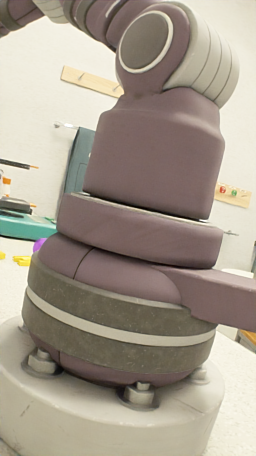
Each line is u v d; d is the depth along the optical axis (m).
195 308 0.204
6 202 0.855
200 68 0.213
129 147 0.213
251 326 0.199
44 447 0.189
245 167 2.621
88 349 0.199
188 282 0.204
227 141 2.502
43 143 1.950
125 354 0.197
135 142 0.212
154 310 0.196
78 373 0.211
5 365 0.213
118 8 0.254
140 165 0.212
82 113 2.013
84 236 0.212
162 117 0.208
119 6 0.254
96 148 0.232
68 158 2.030
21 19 0.359
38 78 1.864
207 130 0.216
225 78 0.231
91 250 0.213
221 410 0.303
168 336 0.202
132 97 0.231
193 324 0.208
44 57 1.853
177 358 0.208
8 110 1.831
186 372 0.224
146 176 0.211
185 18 0.205
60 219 0.233
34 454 0.192
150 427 0.188
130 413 0.194
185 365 0.213
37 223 0.865
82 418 0.183
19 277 0.564
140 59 0.217
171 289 0.203
